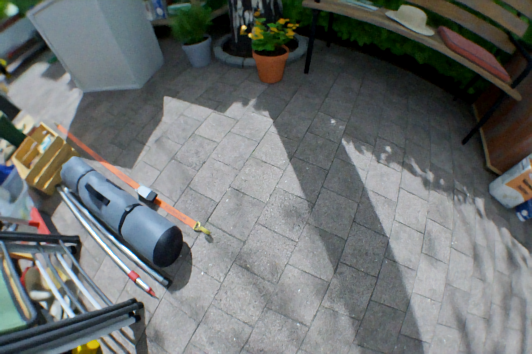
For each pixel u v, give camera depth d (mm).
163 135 920
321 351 526
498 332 470
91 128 980
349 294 610
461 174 833
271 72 1011
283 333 556
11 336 166
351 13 726
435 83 1203
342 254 674
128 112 1022
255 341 543
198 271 644
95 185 649
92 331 367
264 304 600
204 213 739
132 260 646
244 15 970
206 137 906
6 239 340
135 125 963
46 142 708
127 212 605
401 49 1190
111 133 946
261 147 877
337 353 520
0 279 235
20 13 2331
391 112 1012
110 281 601
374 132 933
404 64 1283
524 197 606
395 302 587
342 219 732
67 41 768
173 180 803
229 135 909
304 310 591
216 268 650
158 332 536
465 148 921
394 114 1006
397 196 775
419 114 1025
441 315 545
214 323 566
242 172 820
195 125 943
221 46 1279
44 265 593
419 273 628
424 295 588
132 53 948
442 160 869
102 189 643
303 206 755
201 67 1205
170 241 579
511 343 433
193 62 1157
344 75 1161
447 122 1015
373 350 516
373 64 1266
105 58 916
